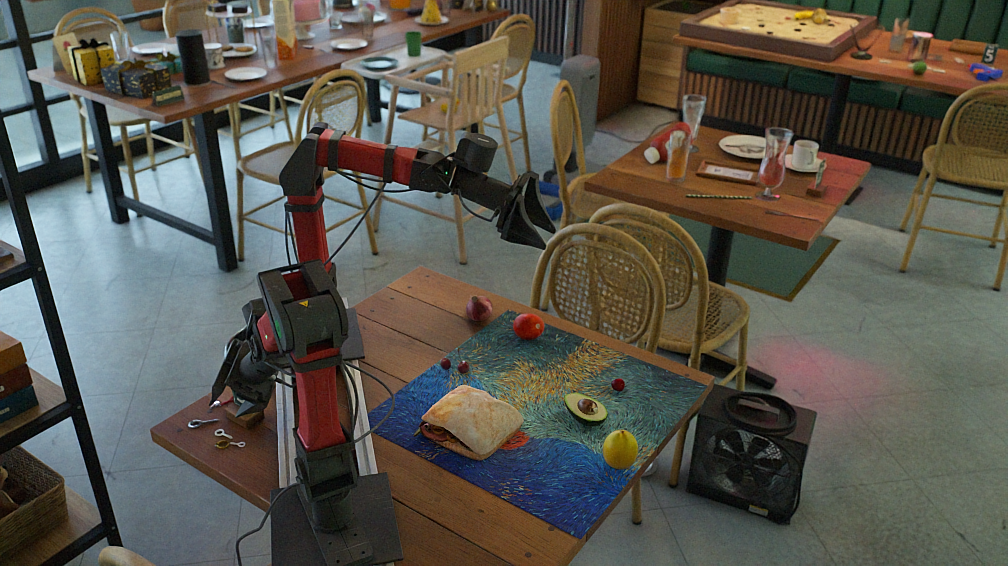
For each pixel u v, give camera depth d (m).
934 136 4.555
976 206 4.395
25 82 4.167
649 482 2.609
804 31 4.201
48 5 6.943
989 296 3.612
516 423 1.625
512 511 1.466
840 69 3.871
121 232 3.966
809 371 3.122
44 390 2.052
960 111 3.392
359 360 1.841
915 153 4.644
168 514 2.459
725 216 2.490
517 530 1.429
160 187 4.407
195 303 3.445
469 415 1.587
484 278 3.662
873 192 4.523
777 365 3.151
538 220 1.669
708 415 2.418
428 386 1.762
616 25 5.202
